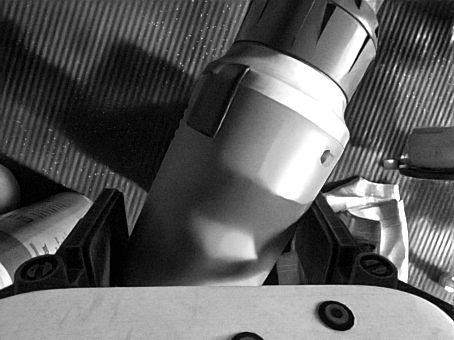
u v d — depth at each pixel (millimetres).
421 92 321
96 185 305
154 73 297
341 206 311
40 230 211
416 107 323
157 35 293
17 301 56
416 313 57
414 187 332
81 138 298
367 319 55
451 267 347
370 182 324
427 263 344
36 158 297
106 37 290
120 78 295
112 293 58
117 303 56
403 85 319
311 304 57
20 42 284
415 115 323
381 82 316
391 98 319
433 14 313
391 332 53
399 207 306
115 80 295
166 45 295
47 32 285
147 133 303
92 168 302
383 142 324
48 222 225
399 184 331
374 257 93
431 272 346
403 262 305
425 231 340
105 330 51
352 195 316
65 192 300
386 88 318
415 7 310
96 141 300
